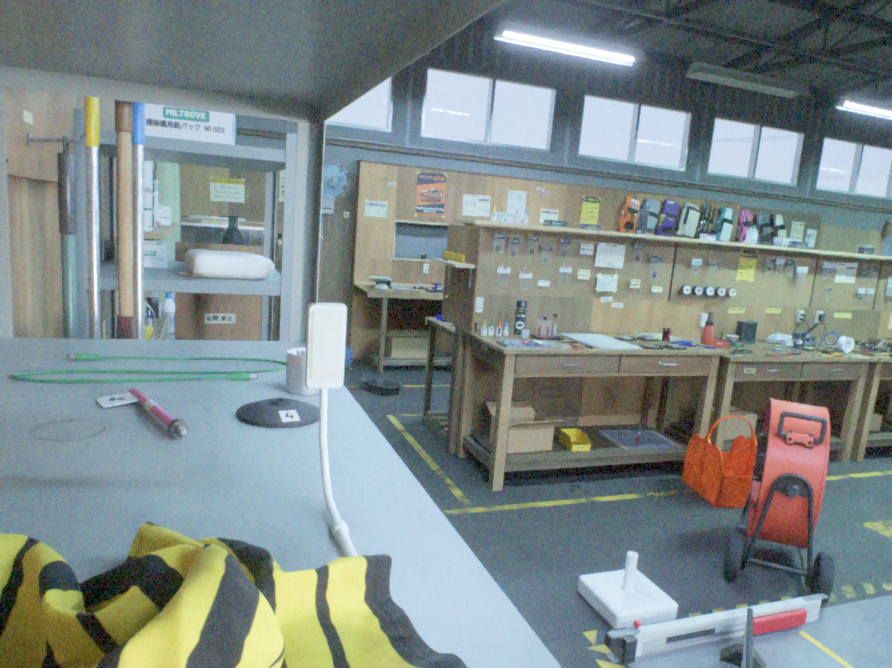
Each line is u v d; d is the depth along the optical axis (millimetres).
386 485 501
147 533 357
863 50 5591
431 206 6522
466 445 3960
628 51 5150
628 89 7186
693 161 7669
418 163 6543
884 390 5403
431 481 3640
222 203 5987
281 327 1618
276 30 570
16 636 276
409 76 6331
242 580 242
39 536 383
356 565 317
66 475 470
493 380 4101
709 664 2236
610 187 7353
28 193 1108
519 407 4004
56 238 1326
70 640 261
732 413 4379
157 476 482
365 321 6528
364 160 6196
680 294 4470
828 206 8543
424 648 290
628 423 4537
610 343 3794
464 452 4041
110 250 1931
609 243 4194
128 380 721
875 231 8935
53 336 1312
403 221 6454
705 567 2914
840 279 4966
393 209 6399
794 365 4175
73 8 546
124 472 484
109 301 1957
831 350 4591
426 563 391
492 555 2873
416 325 6724
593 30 6326
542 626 2383
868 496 3935
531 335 3852
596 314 4267
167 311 3003
